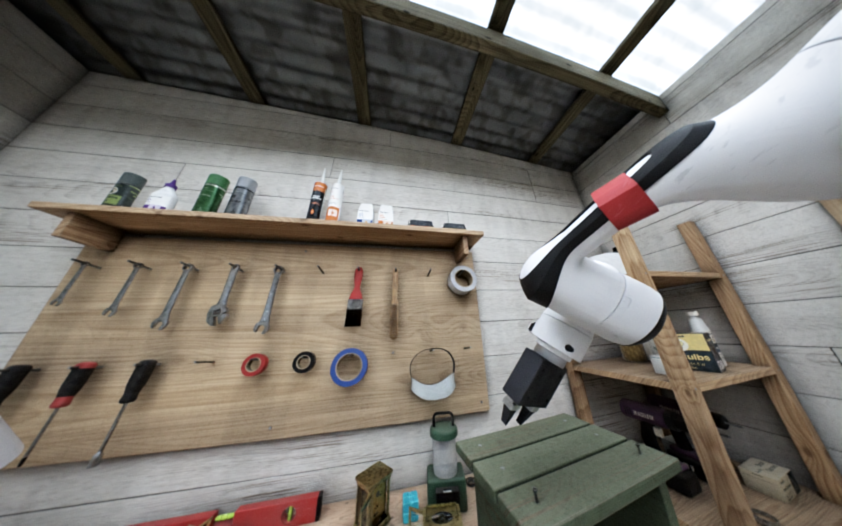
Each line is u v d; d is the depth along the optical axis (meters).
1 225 0.576
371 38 0.774
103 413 0.474
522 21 0.720
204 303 0.610
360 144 1.030
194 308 0.600
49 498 0.419
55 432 0.444
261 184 0.825
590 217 0.213
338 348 0.650
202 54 0.825
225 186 0.701
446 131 1.146
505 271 0.935
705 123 0.149
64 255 0.587
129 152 0.750
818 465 0.479
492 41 0.673
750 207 0.637
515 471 0.329
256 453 0.528
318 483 0.534
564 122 1.039
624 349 0.787
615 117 1.028
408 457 0.600
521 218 1.087
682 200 0.165
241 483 0.500
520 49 0.703
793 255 0.558
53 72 0.748
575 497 0.270
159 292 0.593
